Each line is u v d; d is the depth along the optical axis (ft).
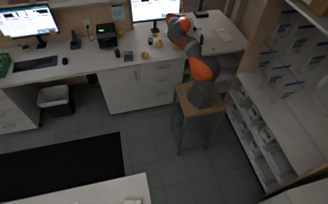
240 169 7.527
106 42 6.887
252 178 7.326
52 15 6.210
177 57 6.850
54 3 6.383
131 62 6.662
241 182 7.236
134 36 7.537
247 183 7.215
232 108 8.533
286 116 6.217
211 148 8.033
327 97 5.042
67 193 4.180
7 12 5.790
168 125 8.648
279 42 6.327
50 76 6.227
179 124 8.258
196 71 4.853
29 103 7.740
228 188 7.105
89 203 4.074
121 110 8.494
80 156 7.698
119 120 8.758
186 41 5.132
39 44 7.150
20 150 7.818
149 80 7.424
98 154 7.761
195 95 5.622
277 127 5.971
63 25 6.971
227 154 7.886
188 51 5.122
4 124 7.437
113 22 7.140
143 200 4.132
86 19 7.005
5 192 6.830
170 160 7.710
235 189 7.086
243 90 7.523
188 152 7.918
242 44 7.364
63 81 9.221
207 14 8.348
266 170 7.109
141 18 7.009
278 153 6.480
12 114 7.115
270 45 6.549
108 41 6.888
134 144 8.088
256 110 6.947
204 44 7.313
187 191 7.030
